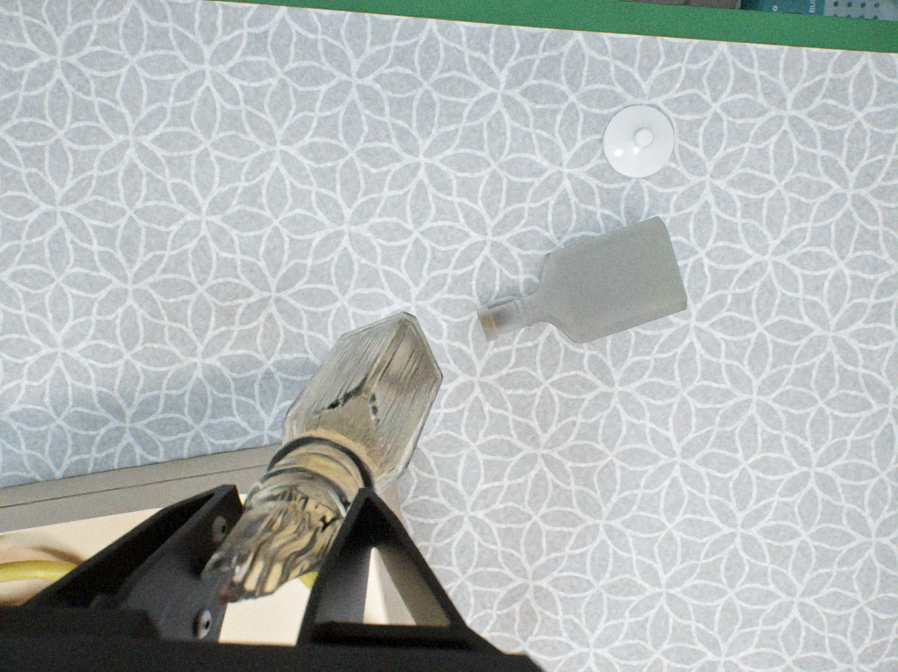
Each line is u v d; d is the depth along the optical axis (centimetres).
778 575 51.0
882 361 49.3
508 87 47.1
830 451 50.0
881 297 48.7
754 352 49.2
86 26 46.6
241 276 48.5
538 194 47.9
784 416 49.7
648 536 50.7
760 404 49.6
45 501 42.7
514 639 51.6
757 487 50.3
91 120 47.3
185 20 46.5
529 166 47.7
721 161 47.7
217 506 12.5
